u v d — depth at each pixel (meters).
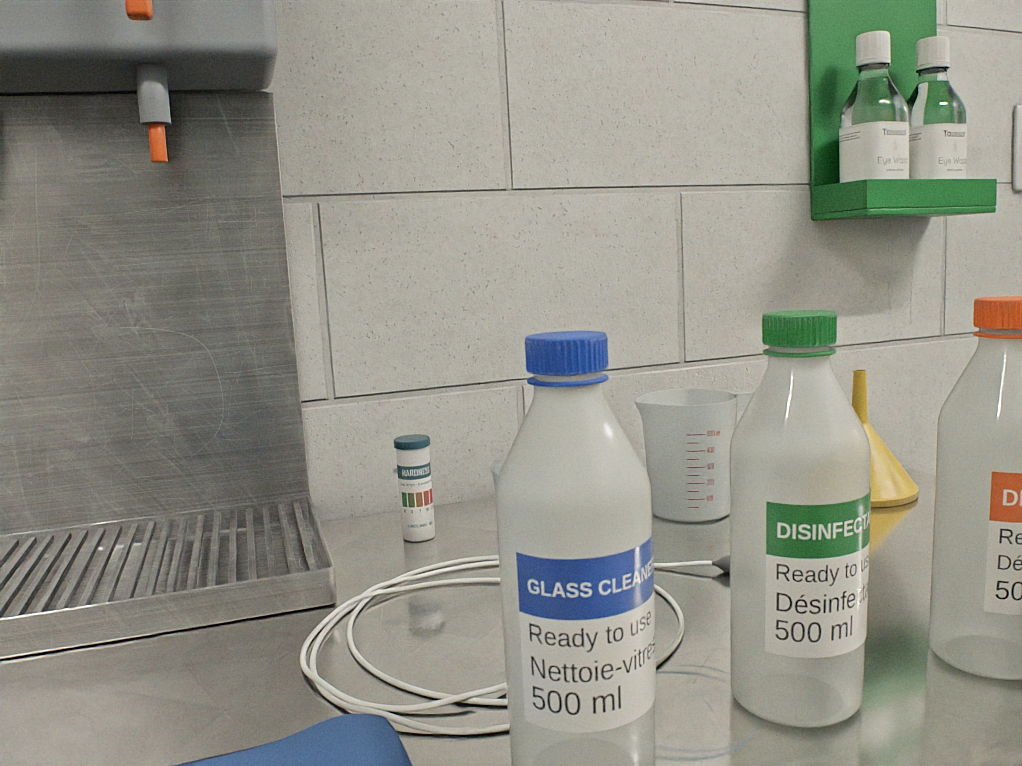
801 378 0.400
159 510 0.758
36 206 0.690
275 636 0.557
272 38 0.622
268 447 0.783
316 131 0.764
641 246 0.891
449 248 0.821
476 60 0.805
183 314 0.742
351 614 0.580
